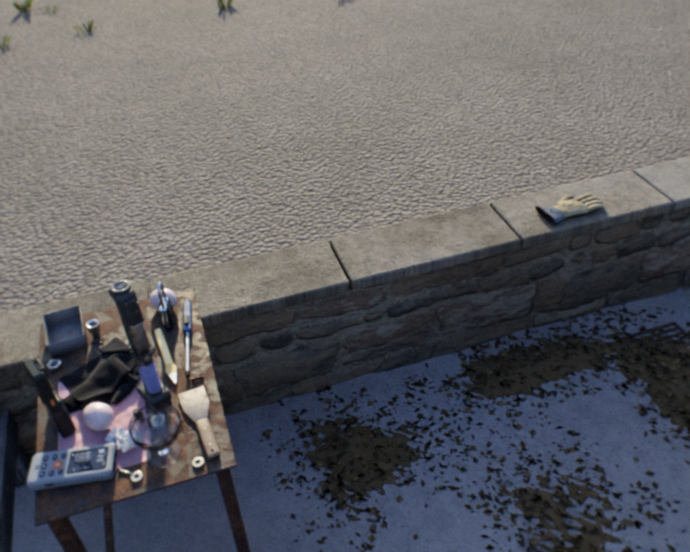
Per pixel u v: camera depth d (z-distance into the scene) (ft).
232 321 6.939
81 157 12.620
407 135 12.846
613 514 6.653
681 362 8.114
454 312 8.009
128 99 14.516
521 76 14.736
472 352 8.400
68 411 4.957
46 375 4.439
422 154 12.272
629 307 8.930
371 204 11.071
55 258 10.233
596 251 8.185
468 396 7.848
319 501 6.874
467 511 6.731
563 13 17.686
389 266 7.205
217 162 12.303
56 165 12.420
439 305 7.873
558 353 8.309
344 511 6.777
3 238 10.684
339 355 7.844
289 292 6.934
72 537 4.541
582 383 7.956
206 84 14.981
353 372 8.088
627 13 17.523
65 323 5.690
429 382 8.047
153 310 5.793
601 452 7.210
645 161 11.818
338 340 7.665
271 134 13.064
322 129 13.151
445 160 12.079
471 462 7.169
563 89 14.162
